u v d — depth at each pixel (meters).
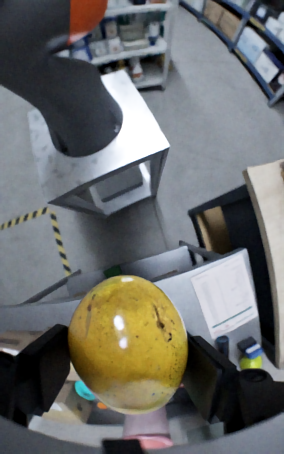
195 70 1.402
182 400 0.322
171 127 1.299
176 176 1.253
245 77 1.441
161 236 1.200
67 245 1.156
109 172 0.462
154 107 1.315
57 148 0.437
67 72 0.234
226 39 1.380
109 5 0.470
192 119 1.319
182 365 0.054
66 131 0.356
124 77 0.495
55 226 1.165
